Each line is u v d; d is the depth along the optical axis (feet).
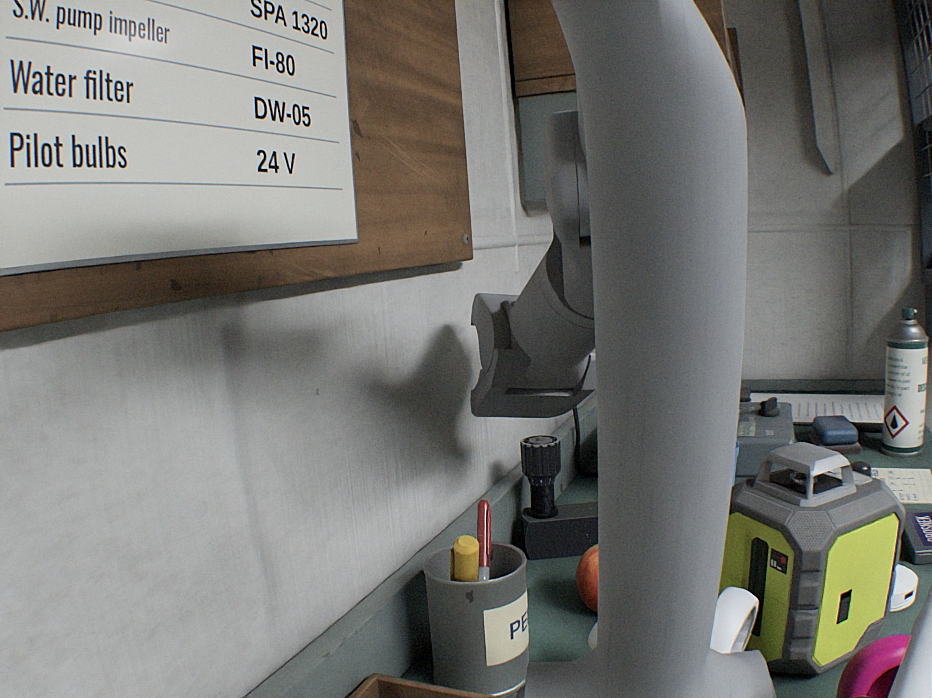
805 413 3.818
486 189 2.478
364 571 1.753
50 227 0.894
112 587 1.049
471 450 2.356
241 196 1.263
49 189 0.888
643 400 0.676
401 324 1.932
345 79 1.563
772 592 1.519
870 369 4.248
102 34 0.946
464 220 2.175
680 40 0.534
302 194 1.431
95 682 0.993
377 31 1.696
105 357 1.058
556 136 1.124
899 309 4.109
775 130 4.255
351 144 1.594
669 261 0.611
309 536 1.549
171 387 1.190
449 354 2.204
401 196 1.819
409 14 1.846
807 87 4.114
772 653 1.519
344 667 1.504
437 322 2.129
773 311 4.461
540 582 2.217
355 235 1.614
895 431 2.944
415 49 1.881
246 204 1.276
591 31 0.556
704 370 0.651
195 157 1.152
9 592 0.869
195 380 1.243
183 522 1.206
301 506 1.525
